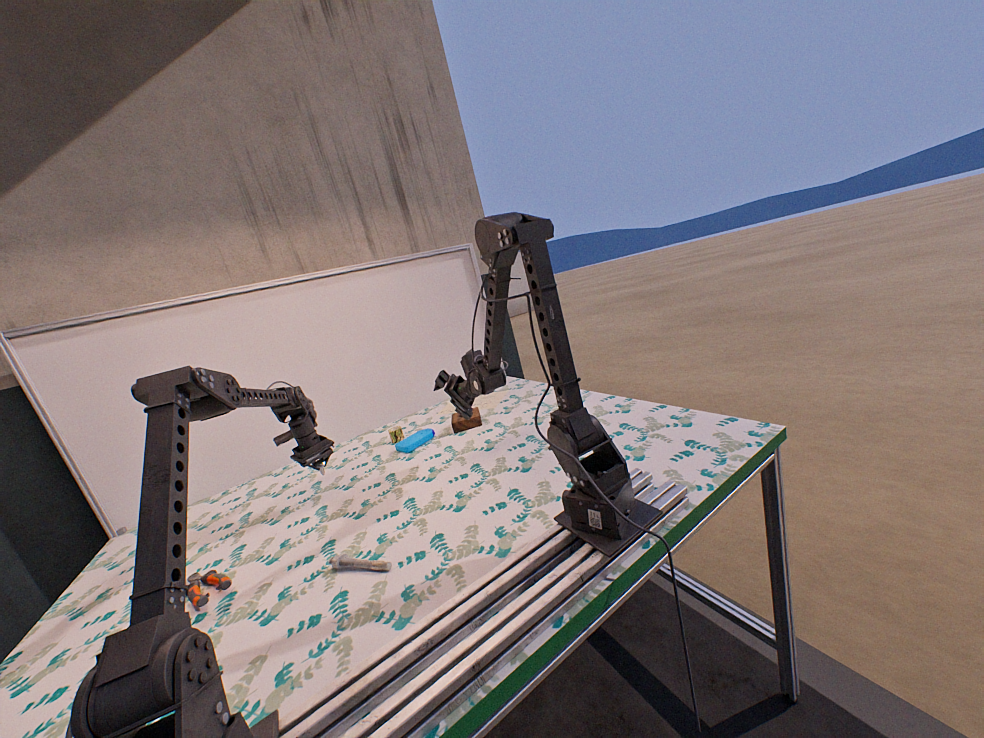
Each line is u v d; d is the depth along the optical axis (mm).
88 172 1170
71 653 717
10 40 1070
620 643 1333
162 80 1245
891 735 944
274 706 511
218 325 1317
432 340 1744
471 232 1893
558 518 675
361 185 1599
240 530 1031
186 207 1300
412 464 1171
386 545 799
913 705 987
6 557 1134
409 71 1674
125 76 1199
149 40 1222
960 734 916
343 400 1555
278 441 1078
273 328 1405
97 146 1176
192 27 1276
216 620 705
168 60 1250
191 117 1291
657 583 1530
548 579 555
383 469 1189
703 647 1252
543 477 906
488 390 907
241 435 1375
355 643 577
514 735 1145
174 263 1293
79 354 1142
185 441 500
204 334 1298
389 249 1681
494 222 589
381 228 1656
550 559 623
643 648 1297
